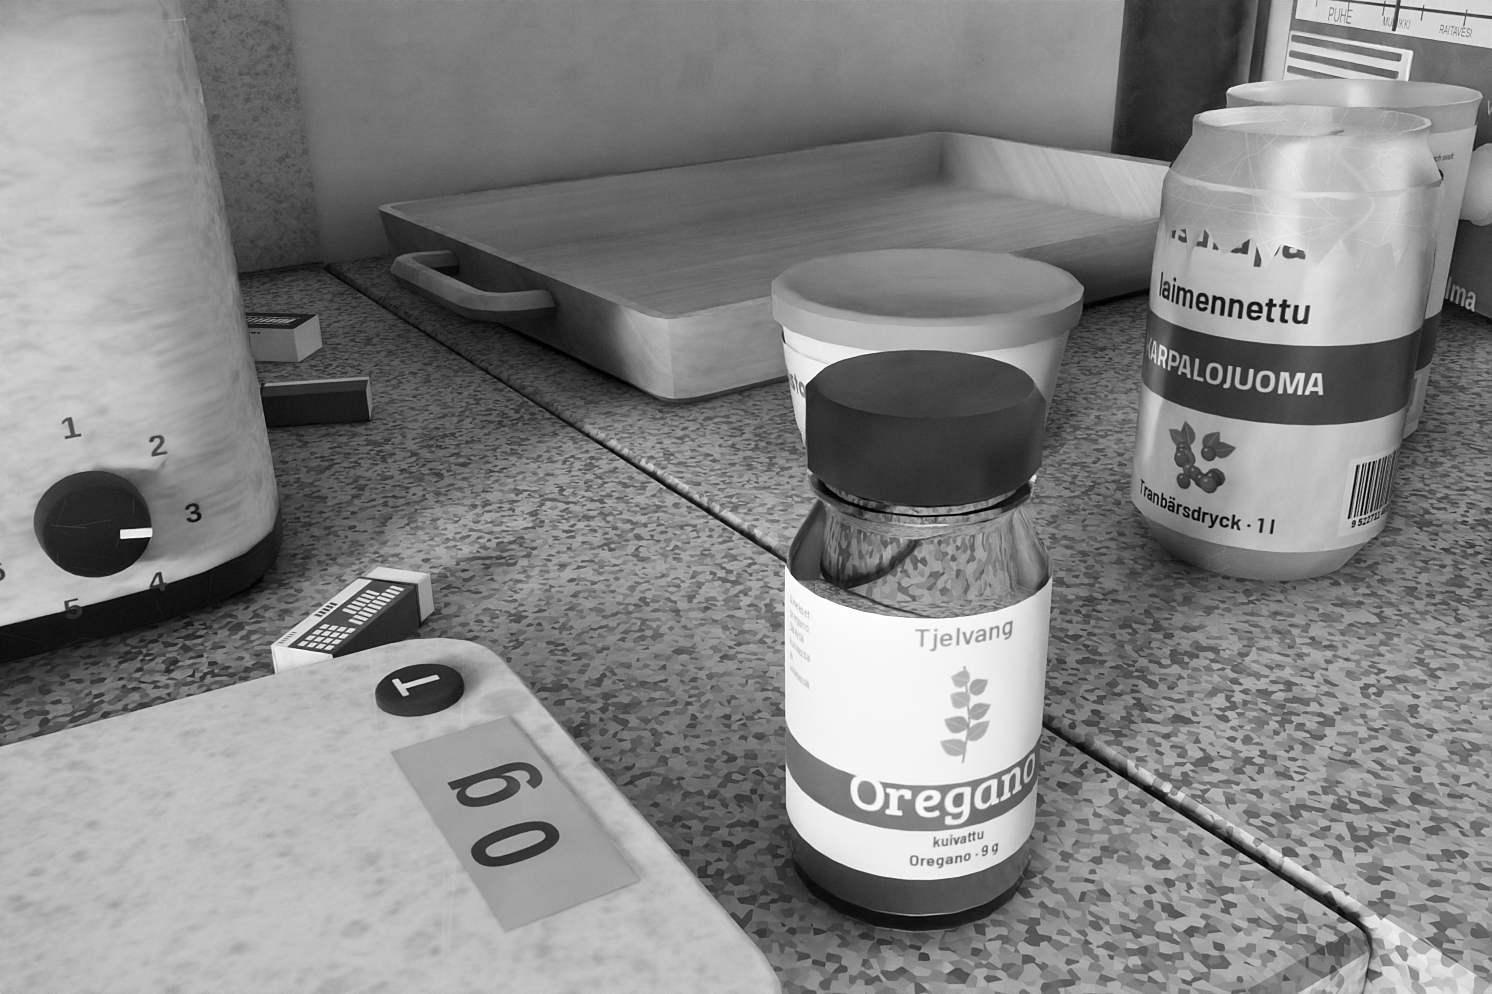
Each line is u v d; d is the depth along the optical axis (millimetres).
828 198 837
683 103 814
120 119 310
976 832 237
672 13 792
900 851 237
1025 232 741
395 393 530
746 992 208
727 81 825
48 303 310
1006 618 223
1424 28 603
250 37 673
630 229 764
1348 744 299
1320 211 326
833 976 237
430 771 263
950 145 876
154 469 334
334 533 410
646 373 511
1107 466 448
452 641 310
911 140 869
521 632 352
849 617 224
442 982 212
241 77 676
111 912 228
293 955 218
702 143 829
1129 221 761
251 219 700
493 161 763
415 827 247
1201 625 349
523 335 600
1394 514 409
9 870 239
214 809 254
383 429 493
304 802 255
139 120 314
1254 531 359
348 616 336
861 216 789
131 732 279
